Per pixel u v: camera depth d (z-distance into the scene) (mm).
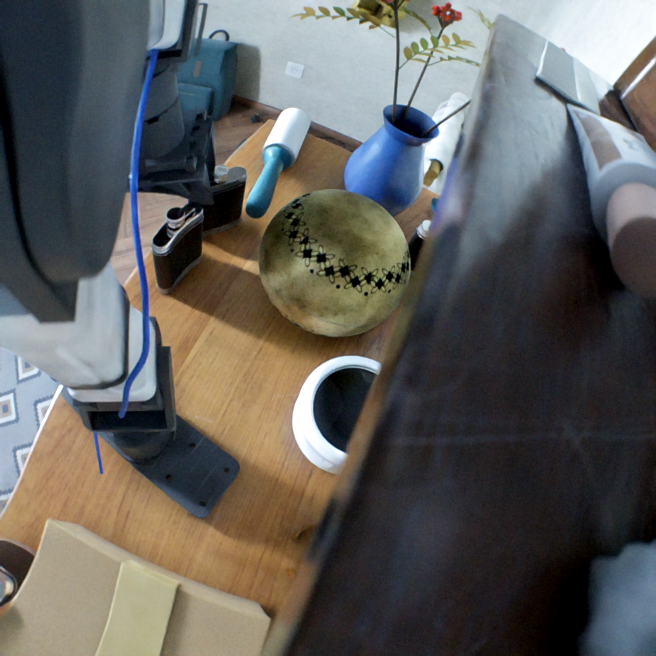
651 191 82
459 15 358
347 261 382
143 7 69
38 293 73
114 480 362
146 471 368
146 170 345
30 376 1074
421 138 456
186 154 350
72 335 122
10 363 1059
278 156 551
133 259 1364
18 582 231
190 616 255
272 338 477
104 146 69
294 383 461
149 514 360
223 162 1663
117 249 1361
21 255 57
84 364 161
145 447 331
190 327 455
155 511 363
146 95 182
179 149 351
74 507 334
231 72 1569
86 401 256
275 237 401
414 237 510
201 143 362
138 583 253
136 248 203
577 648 54
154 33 161
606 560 54
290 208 409
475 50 1283
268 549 379
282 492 408
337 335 438
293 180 590
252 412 435
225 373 445
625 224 81
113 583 247
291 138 562
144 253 1385
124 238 1388
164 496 372
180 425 398
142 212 1454
